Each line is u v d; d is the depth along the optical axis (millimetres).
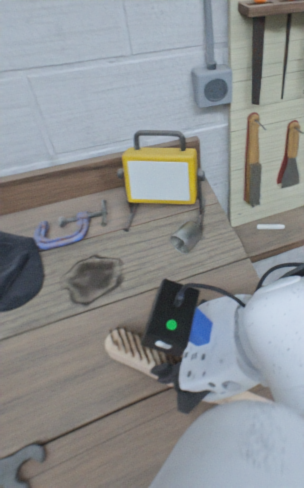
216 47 761
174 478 107
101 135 772
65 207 771
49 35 626
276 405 135
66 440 433
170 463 119
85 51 664
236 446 113
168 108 797
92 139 769
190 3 687
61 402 465
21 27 604
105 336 536
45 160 758
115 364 503
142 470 409
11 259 647
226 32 747
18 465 410
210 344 386
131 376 489
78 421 448
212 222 730
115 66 700
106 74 702
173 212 756
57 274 628
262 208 1060
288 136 935
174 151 665
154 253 665
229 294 330
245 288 602
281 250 989
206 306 442
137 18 666
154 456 418
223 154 931
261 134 896
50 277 623
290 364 232
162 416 450
